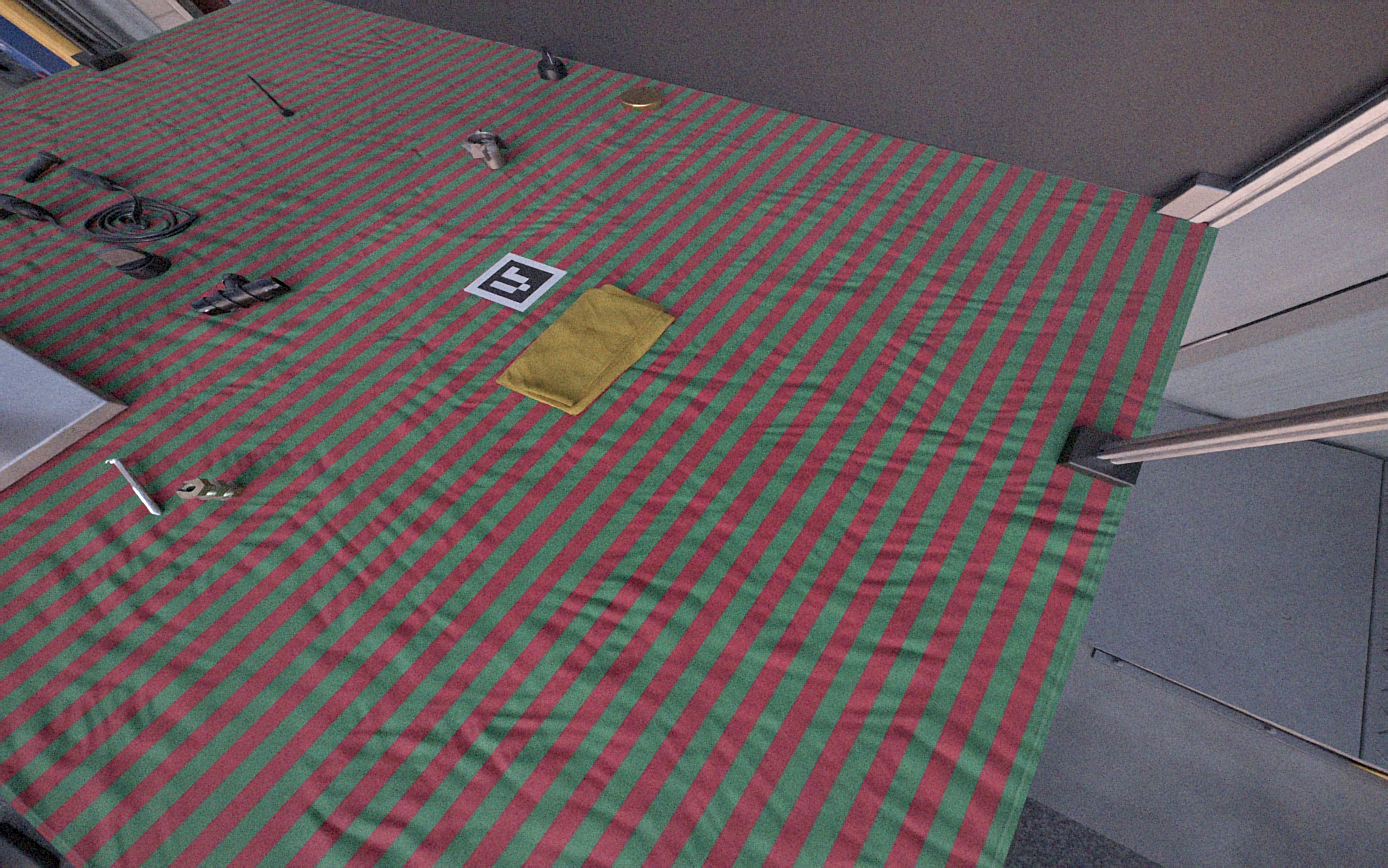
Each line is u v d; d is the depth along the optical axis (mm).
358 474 304
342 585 271
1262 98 322
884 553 273
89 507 297
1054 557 270
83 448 317
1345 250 692
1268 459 1043
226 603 267
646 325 350
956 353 339
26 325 371
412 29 595
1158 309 354
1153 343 339
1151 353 335
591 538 280
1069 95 369
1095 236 393
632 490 294
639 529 282
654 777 225
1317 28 282
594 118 492
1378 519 952
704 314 361
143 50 584
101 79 552
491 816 219
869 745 229
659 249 396
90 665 253
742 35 436
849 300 365
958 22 356
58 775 230
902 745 229
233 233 418
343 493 298
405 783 226
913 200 419
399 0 580
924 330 350
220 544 284
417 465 306
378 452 311
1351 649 839
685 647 251
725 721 235
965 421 313
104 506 297
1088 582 263
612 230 409
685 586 266
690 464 302
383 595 267
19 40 1587
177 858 214
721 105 498
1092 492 287
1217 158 365
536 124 489
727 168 447
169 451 315
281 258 401
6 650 258
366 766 229
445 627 259
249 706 243
